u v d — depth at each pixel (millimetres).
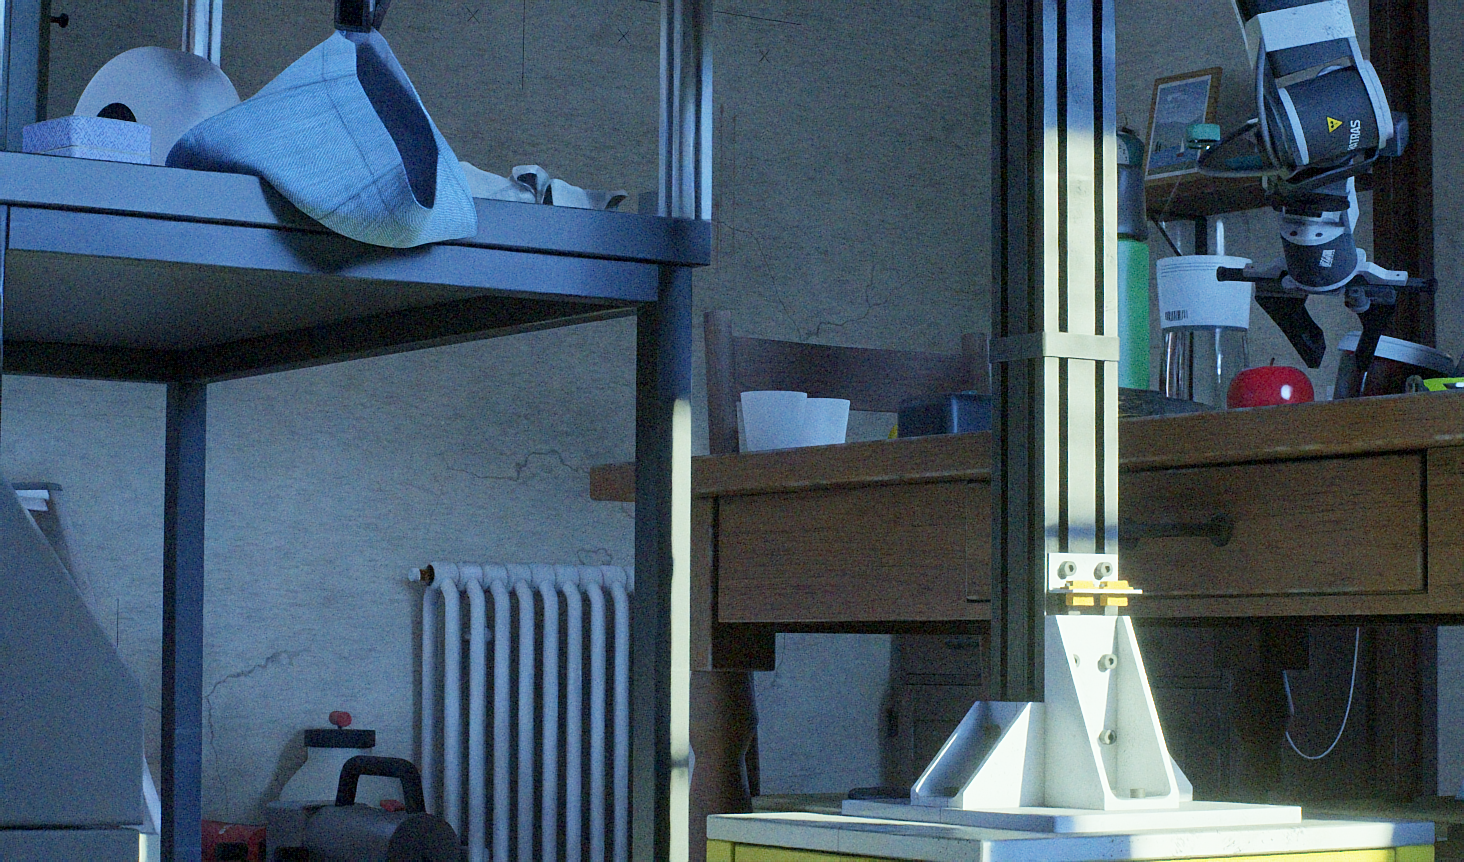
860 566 2594
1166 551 2282
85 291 2472
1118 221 2702
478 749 4881
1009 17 2041
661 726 2263
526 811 4927
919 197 5647
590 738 5024
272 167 2074
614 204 2372
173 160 2133
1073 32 2021
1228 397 2661
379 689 4930
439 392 5028
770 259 5439
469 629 4970
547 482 5141
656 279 2283
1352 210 2333
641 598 2283
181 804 2940
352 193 2060
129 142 2087
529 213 2208
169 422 2979
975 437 2402
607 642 5193
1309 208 2267
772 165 5453
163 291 2472
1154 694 4916
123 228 2029
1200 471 2256
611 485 2828
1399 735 4908
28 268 2321
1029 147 2020
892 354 3132
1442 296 5004
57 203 1991
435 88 5053
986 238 5738
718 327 2990
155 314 2643
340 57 2145
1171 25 5545
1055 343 1995
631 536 5233
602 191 2362
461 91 5083
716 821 2025
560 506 5153
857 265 5553
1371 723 4992
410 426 4992
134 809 1107
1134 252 2705
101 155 2069
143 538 4701
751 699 2791
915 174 5645
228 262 2074
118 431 4686
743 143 5418
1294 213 2279
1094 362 2014
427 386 5015
